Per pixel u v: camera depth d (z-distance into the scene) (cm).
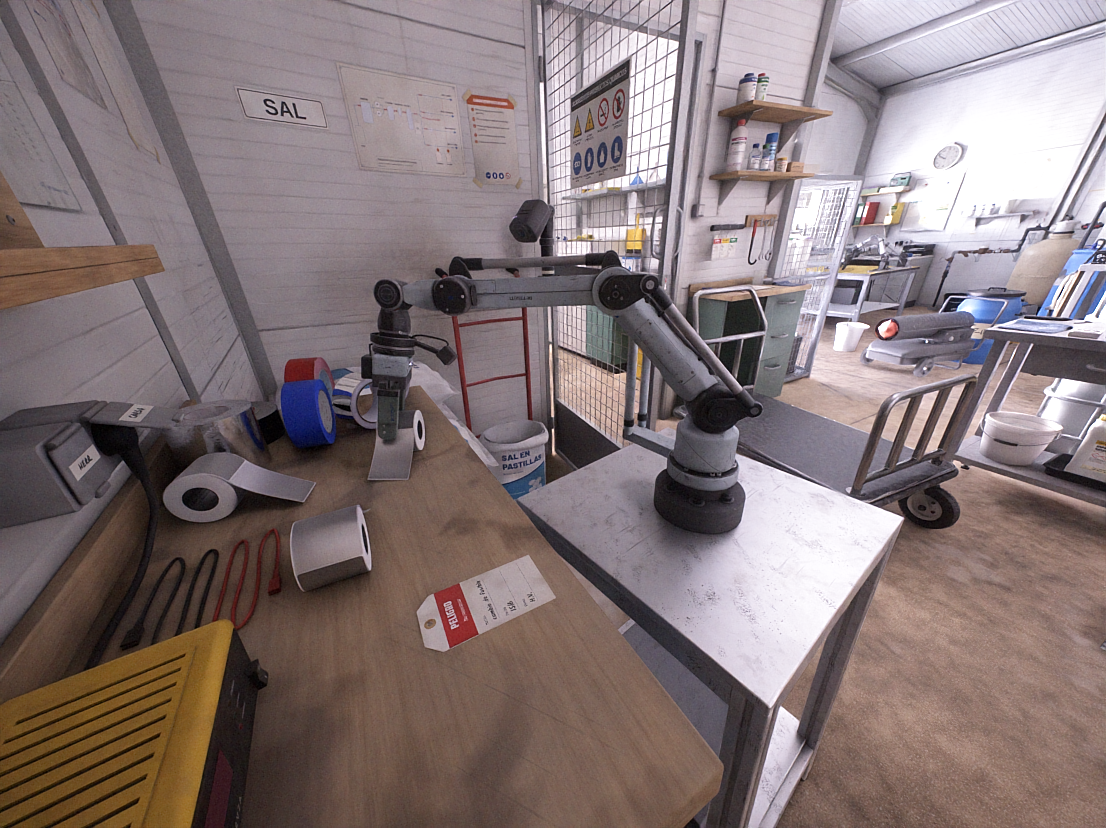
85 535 46.0
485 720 31.8
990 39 536.2
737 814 53.9
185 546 51.1
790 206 277.9
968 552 173.5
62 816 21.7
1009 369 208.2
